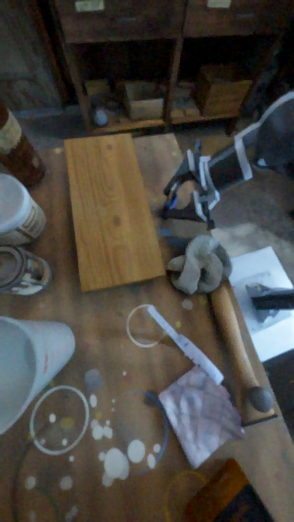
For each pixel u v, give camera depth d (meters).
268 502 0.237
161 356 0.279
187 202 0.367
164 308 0.301
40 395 0.253
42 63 1.244
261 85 1.395
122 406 0.256
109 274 0.253
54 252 0.315
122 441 0.245
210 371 0.204
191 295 0.311
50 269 0.302
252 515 0.184
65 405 0.252
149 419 0.254
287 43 1.565
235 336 0.271
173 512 0.227
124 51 1.348
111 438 0.245
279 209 1.421
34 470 0.229
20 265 0.232
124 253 0.263
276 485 0.243
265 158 0.212
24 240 0.301
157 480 0.235
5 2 0.986
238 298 0.691
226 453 0.249
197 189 1.420
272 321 0.674
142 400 0.260
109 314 0.292
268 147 0.199
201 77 1.268
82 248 0.261
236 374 0.259
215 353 0.286
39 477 0.228
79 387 0.259
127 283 0.257
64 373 0.263
